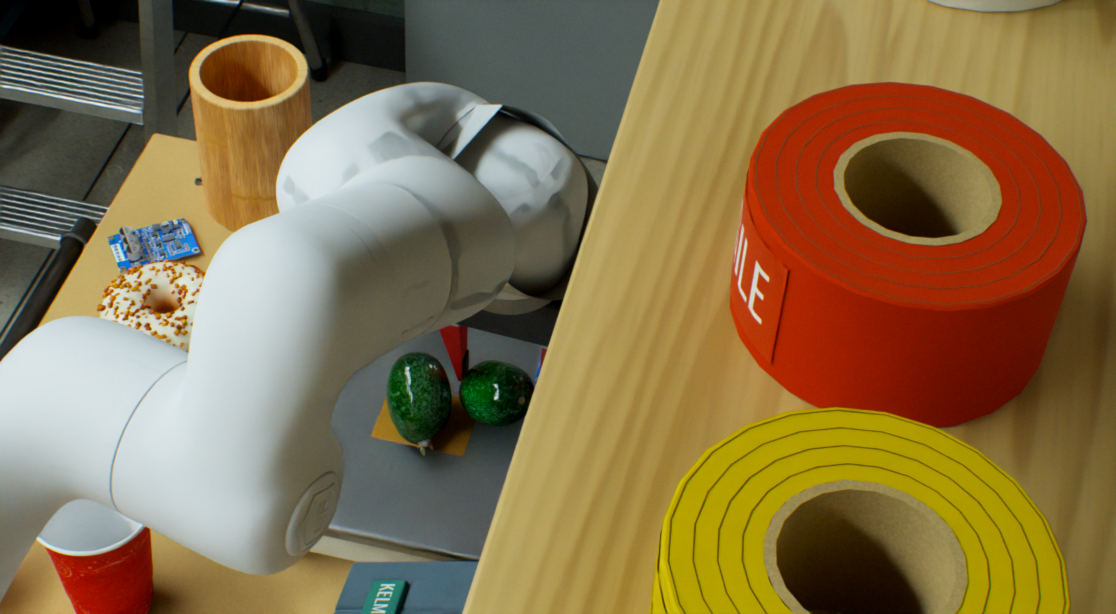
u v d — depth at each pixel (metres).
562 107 2.832
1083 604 0.501
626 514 0.515
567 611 0.492
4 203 2.482
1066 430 0.545
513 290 0.989
